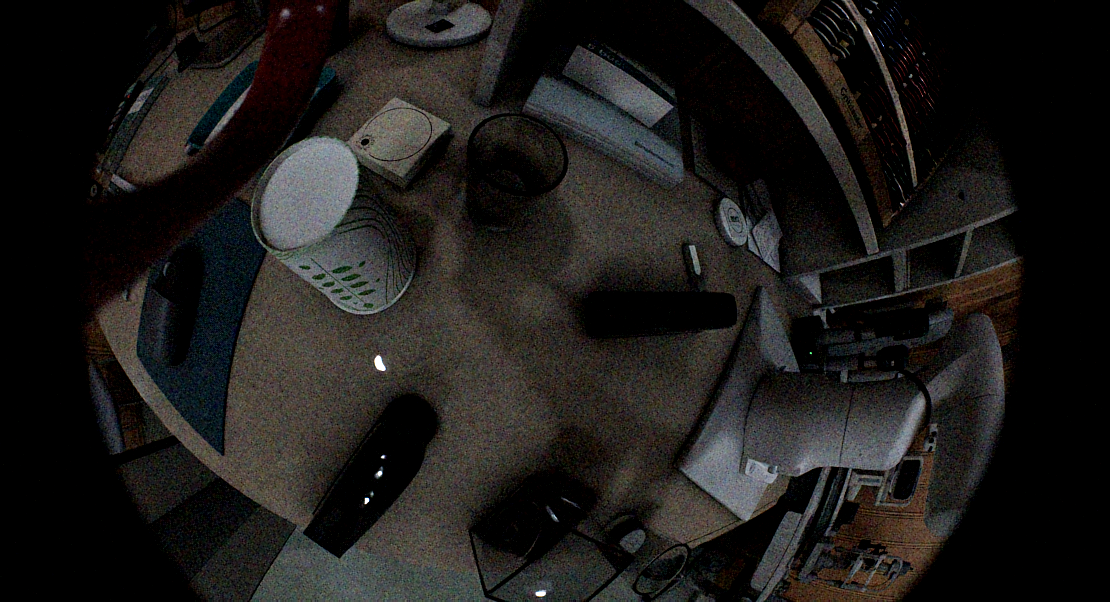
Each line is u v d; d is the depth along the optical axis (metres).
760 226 0.367
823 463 0.170
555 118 0.239
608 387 0.225
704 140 0.359
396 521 0.140
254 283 0.133
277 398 0.127
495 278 0.208
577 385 0.216
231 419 0.100
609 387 0.226
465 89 0.228
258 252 0.135
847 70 0.093
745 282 0.331
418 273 0.188
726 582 0.755
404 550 0.133
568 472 0.198
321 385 0.145
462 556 0.149
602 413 0.219
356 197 0.083
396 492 0.105
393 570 0.568
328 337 0.154
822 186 0.313
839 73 0.092
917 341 0.356
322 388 0.145
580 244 0.240
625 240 0.259
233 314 0.118
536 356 0.208
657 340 0.253
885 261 0.274
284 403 0.129
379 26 0.202
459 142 0.216
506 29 0.147
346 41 0.179
